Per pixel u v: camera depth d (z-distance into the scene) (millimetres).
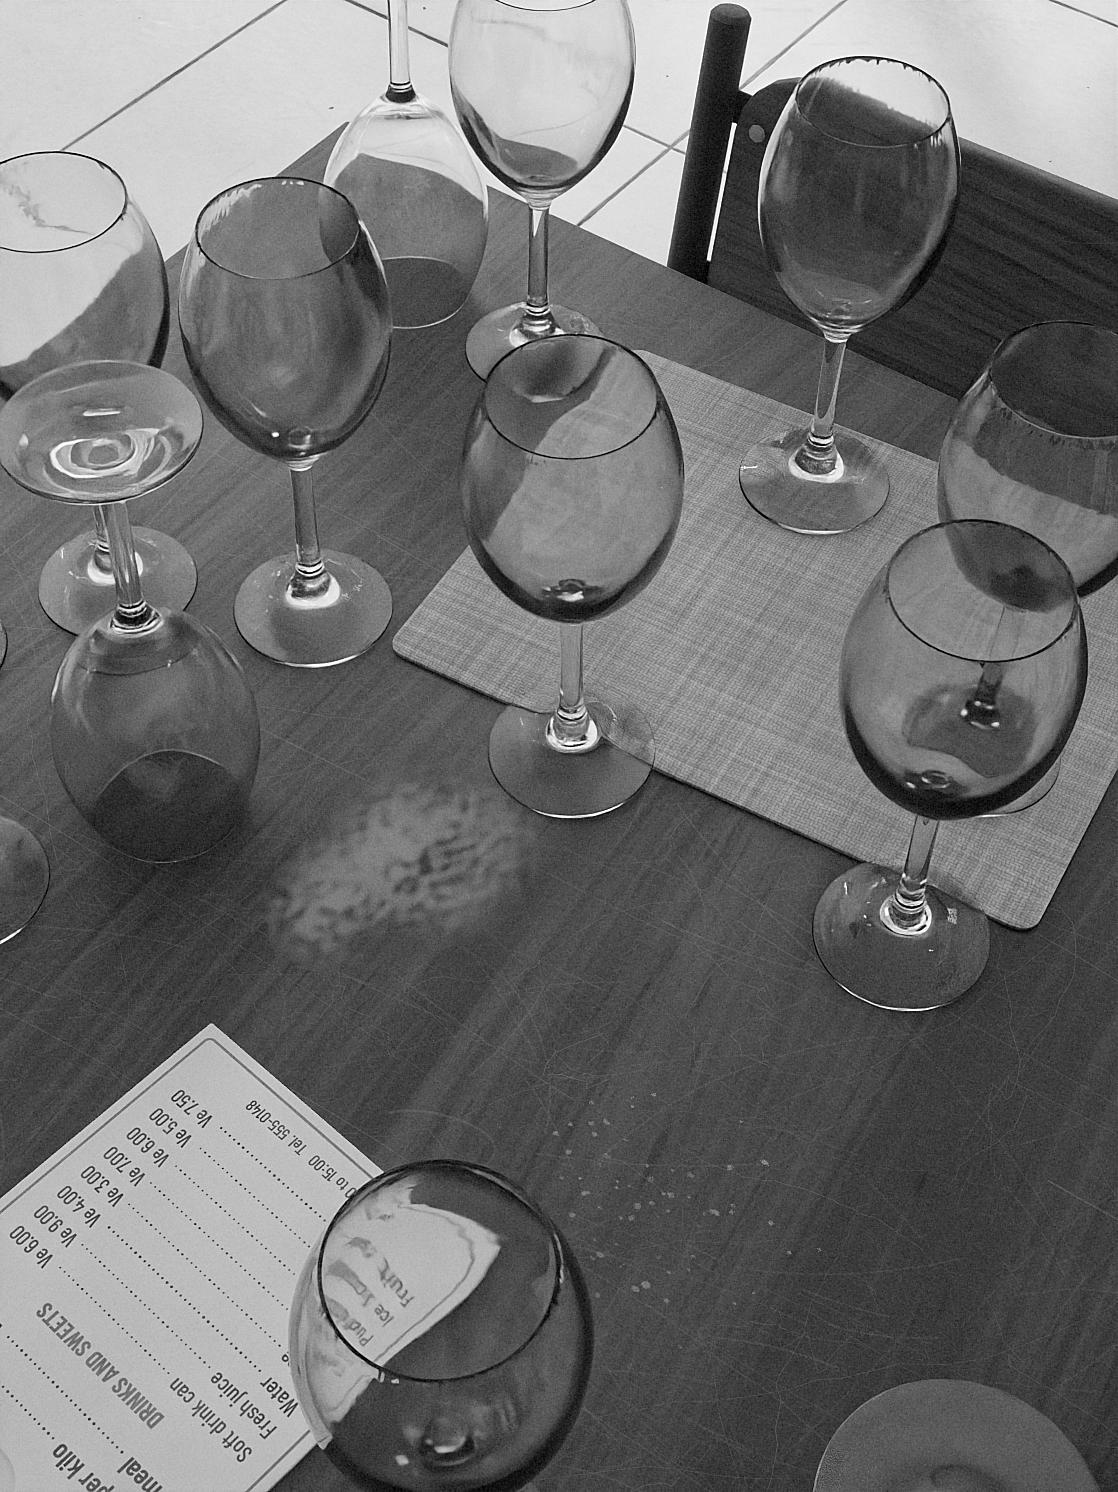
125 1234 795
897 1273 794
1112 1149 828
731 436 1063
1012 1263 798
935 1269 796
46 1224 796
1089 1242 804
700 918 889
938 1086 843
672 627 984
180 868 899
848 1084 843
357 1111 831
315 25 2578
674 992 867
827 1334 779
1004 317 1131
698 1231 803
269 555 1010
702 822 920
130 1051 845
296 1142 820
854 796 927
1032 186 1084
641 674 967
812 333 1116
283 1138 820
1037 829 918
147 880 895
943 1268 796
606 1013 860
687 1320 781
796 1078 844
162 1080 835
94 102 2474
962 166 1099
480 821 917
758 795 926
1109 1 2647
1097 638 986
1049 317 1117
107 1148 816
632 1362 771
